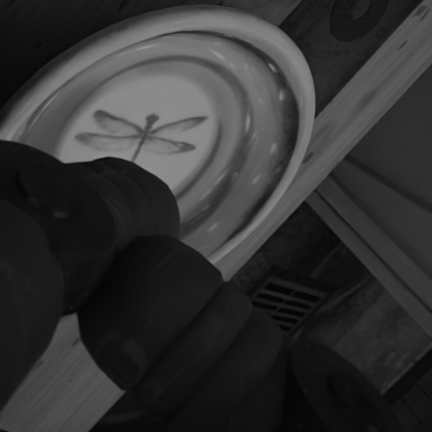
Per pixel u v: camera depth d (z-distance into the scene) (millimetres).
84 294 62
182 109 166
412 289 959
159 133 166
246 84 168
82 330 64
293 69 157
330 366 66
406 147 947
